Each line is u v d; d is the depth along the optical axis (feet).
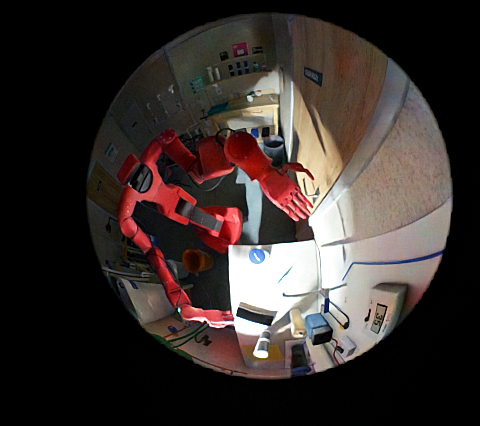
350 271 0.858
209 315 1.080
